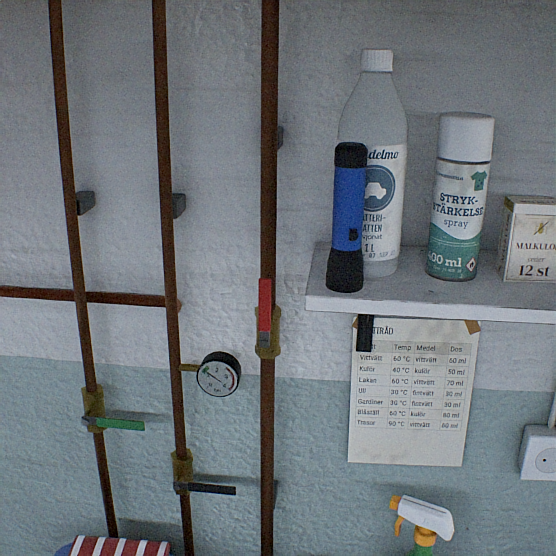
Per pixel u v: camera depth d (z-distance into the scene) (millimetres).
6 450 1140
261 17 747
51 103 882
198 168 895
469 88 814
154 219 933
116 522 1176
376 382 990
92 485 1146
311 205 899
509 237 756
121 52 845
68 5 827
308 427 1041
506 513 1069
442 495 1068
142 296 948
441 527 879
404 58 809
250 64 834
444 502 1073
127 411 1071
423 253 870
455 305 714
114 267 968
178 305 925
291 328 977
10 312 1022
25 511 1194
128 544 946
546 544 1087
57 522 1194
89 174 916
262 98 781
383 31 799
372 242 757
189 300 978
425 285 763
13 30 847
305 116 852
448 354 958
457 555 1119
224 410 1048
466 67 804
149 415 1070
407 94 827
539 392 973
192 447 1086
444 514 882
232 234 929
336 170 698
